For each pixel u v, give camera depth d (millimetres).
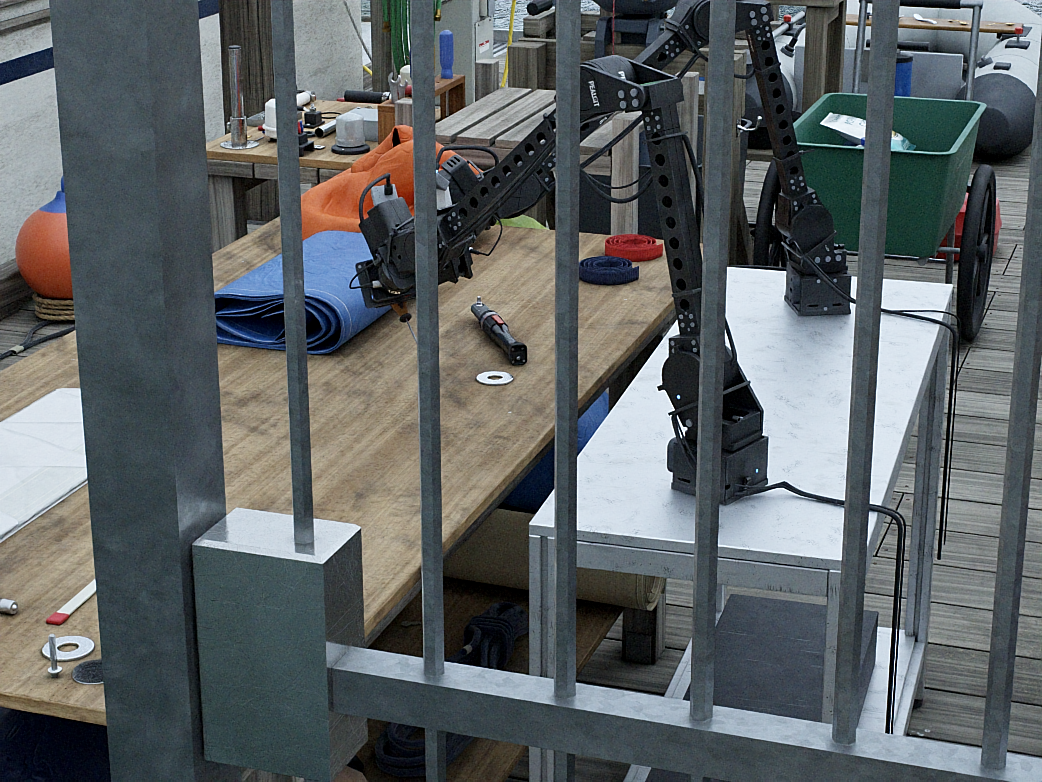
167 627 1654
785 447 2805
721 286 1439
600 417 4370
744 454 2622
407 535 2602
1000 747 1478
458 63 8737
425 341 1528
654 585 3705
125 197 1537
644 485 2677
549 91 4479
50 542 2583
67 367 3223
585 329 3402
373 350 3300
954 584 4289
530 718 1590
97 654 2292
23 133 6690
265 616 1630
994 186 5844
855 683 1505
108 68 1507
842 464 2745
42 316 5983
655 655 3943
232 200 4265
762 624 3547
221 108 7982
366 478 2783
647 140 2587
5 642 2320
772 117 3265
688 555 2514
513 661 3484
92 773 2755
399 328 3409
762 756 1532
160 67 1511
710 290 1440
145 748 1702
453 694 1606
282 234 1539
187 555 1638
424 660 1622
